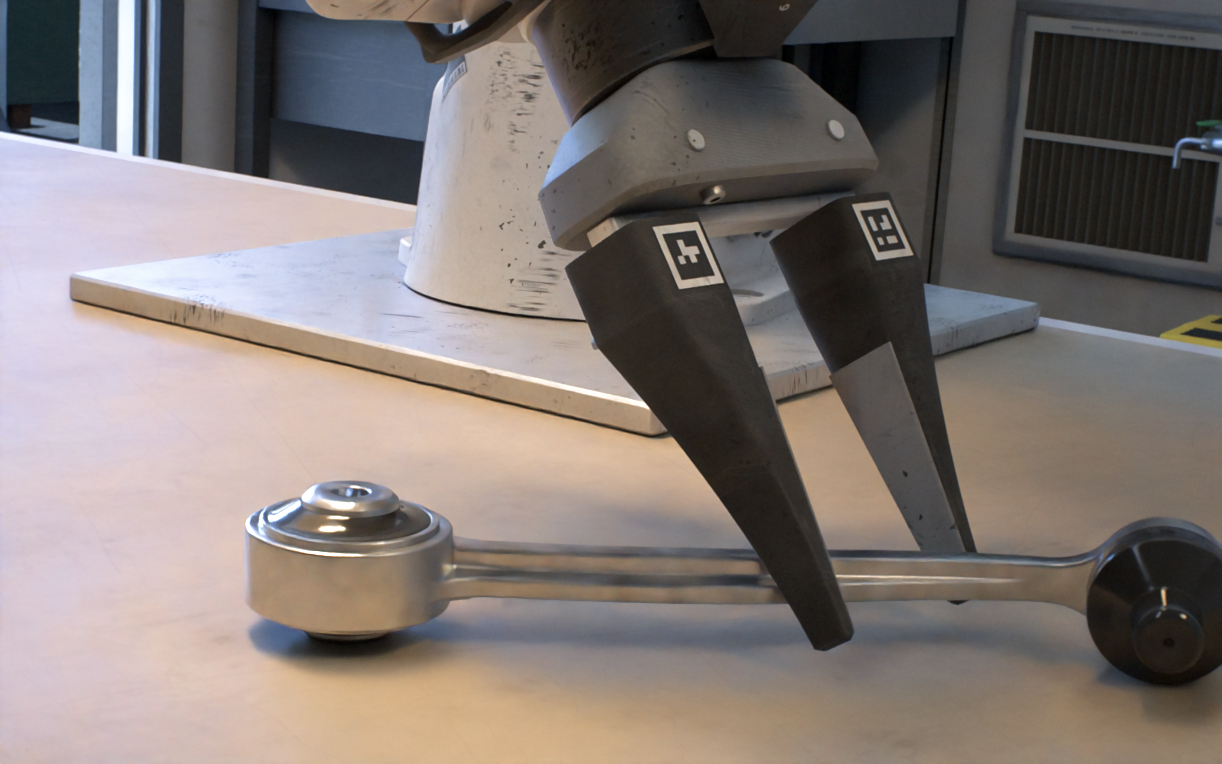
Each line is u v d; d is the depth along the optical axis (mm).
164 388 803
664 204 565
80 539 626
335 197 1286
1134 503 730
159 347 868
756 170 573
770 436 549
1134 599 552
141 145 3482
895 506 709
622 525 671
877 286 599
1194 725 537
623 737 508
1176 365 950
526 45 900
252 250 1019
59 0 7956
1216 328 3310
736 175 568
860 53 5017
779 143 583
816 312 612
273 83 3557
